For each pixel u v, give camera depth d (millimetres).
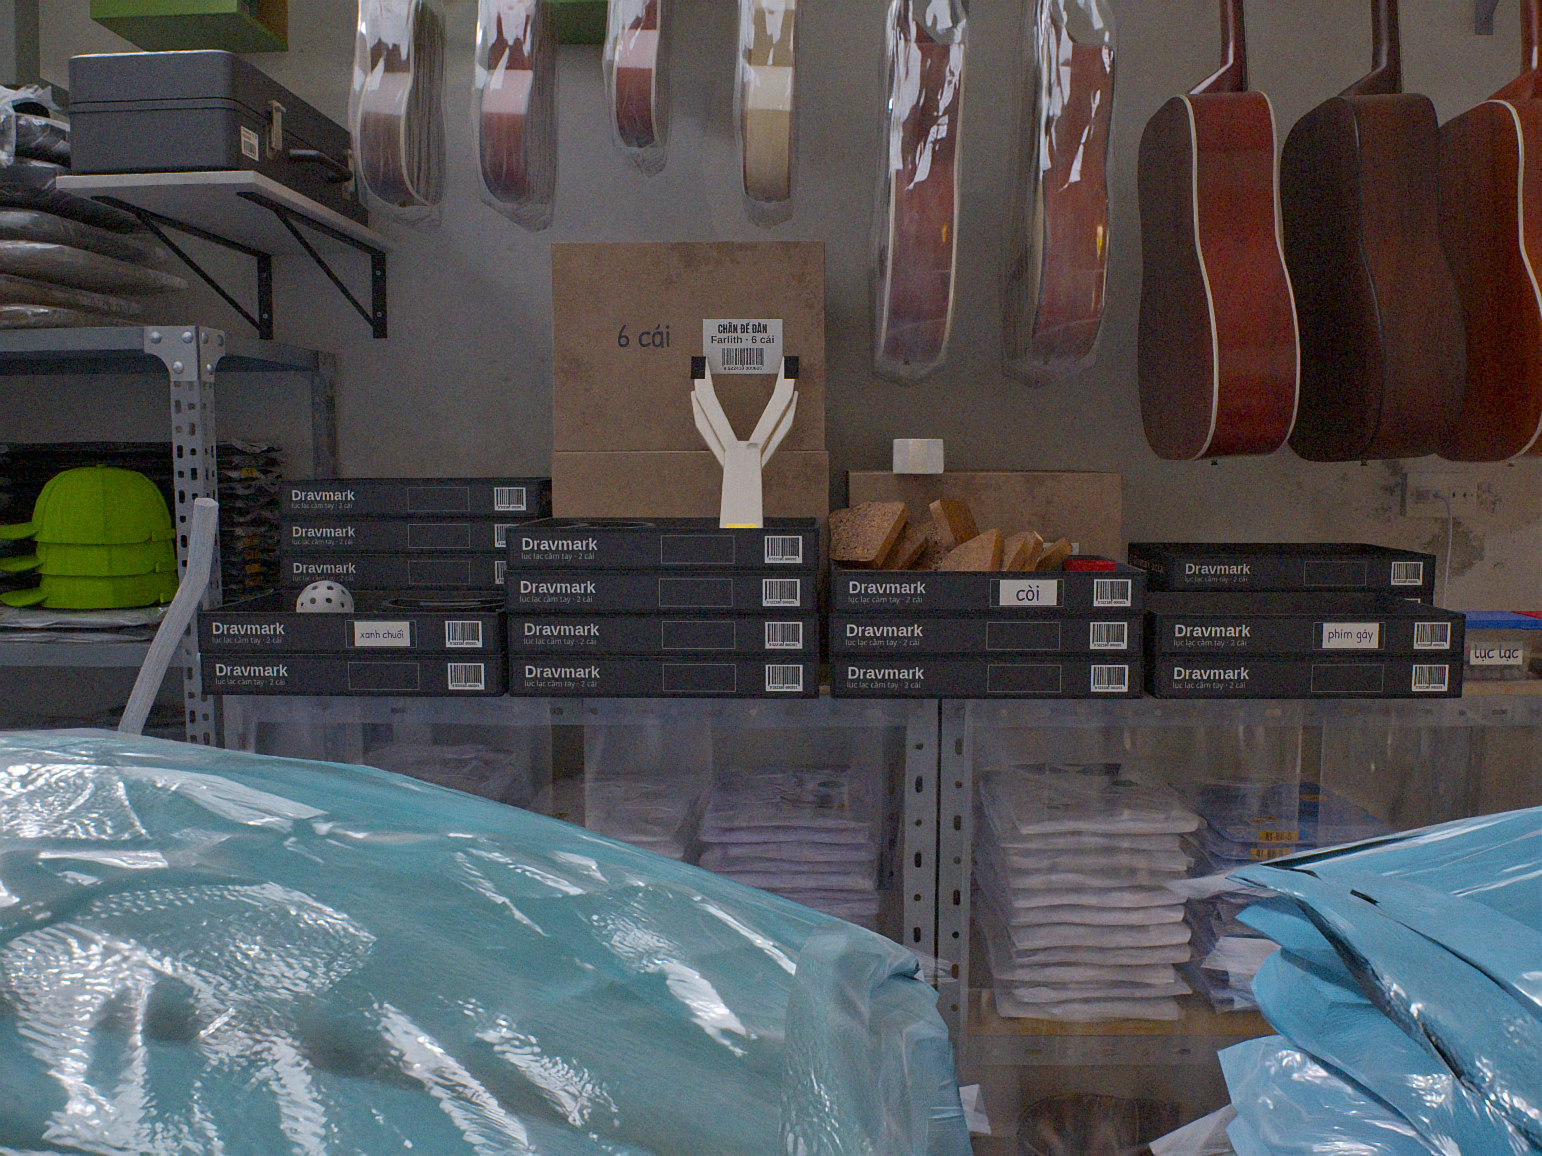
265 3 2102
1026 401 2143
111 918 89
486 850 128
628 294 1765
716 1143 92
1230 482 2148
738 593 1538
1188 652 1532
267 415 2178
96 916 89
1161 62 2082
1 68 1872
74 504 1756
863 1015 125
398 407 2171
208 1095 75
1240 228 1667
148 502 1809
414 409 2170
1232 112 1652
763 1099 101
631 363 1774
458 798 151
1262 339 1624
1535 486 2135
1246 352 1625
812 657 1543
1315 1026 190
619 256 1760
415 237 2141
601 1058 96
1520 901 156
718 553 1535
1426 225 1660
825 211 2120
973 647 1538
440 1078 85
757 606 1539
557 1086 90
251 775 127
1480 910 158
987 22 2082
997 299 2128
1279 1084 204
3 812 105
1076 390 2139
